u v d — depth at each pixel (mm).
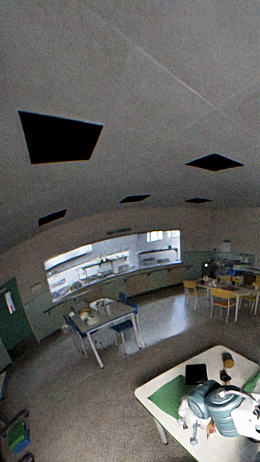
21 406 1754
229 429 330
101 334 2928
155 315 3397
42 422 1612
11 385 2068
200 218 3637
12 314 1924
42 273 1967
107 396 1891
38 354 2671
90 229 2034
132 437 1577
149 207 2478
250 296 3410
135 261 7421
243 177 1049
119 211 2097
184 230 3727
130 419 1703
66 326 3408
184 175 973
